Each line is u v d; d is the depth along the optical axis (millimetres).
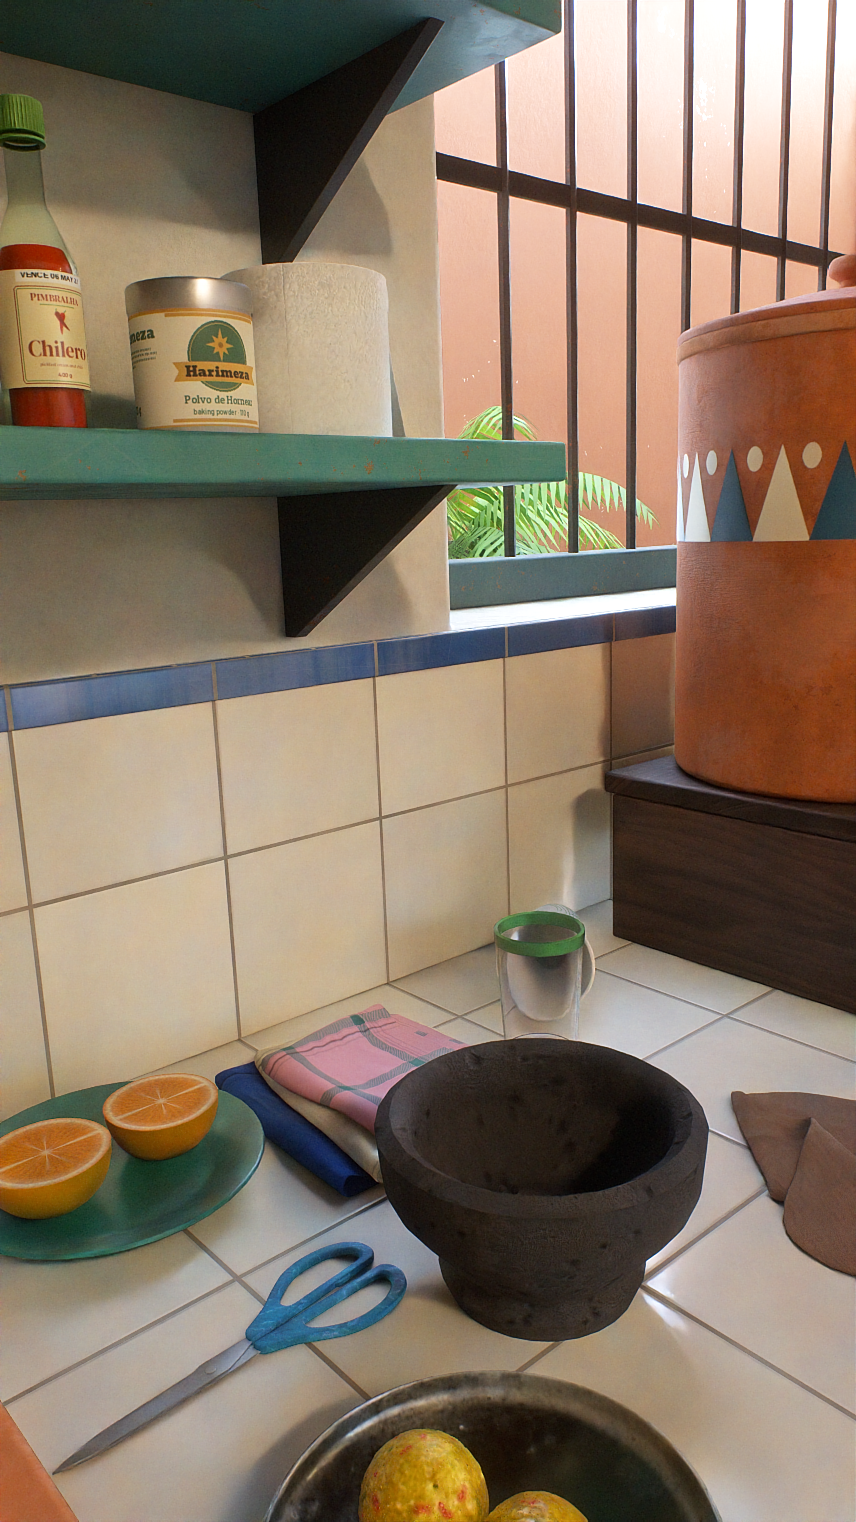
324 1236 622
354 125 692
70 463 498
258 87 722
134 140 720
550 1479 449
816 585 848
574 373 1296
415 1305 564
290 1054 755
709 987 930
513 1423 468
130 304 600
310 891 890
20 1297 581
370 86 676
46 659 729
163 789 790
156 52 664
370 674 895
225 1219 640
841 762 868
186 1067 824
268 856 858
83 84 694
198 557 792
